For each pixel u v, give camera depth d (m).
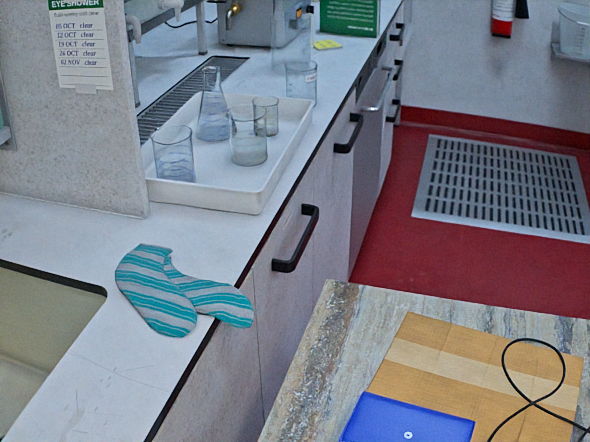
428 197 2.701
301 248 1.114
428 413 0.688
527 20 2.864
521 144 3.166
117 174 0.934
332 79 1.486
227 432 0.962
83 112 0.889
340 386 0.800
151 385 0.668
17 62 0.877
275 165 1.005
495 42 2.991
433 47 3.122
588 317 1.981
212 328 0.763
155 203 1.007
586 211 2.572
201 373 0.812
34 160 0.978
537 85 3.035
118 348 0.719
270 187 0.998
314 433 0.733
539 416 0.722
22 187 1.024
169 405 0.657
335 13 1.808
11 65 0.884
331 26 1.837
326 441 0.721
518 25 2.896
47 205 1.010
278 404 0.776
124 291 0.798
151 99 1.408
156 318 0.754
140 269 0.828
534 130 3.173
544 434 0.695
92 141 0.914
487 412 0.739
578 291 2.108
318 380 0.811
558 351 0.815
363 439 0.661
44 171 0.983
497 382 0.782
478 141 3.183
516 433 0.703
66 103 0.890
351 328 0.897
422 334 0.874
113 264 0.865
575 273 2.201
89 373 0.681
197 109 1.297
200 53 1.680
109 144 0.907
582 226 2.475
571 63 2.899
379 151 2.346
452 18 3.000
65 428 0.607
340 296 0.960
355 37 1.806
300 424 0.746
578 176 2.851
